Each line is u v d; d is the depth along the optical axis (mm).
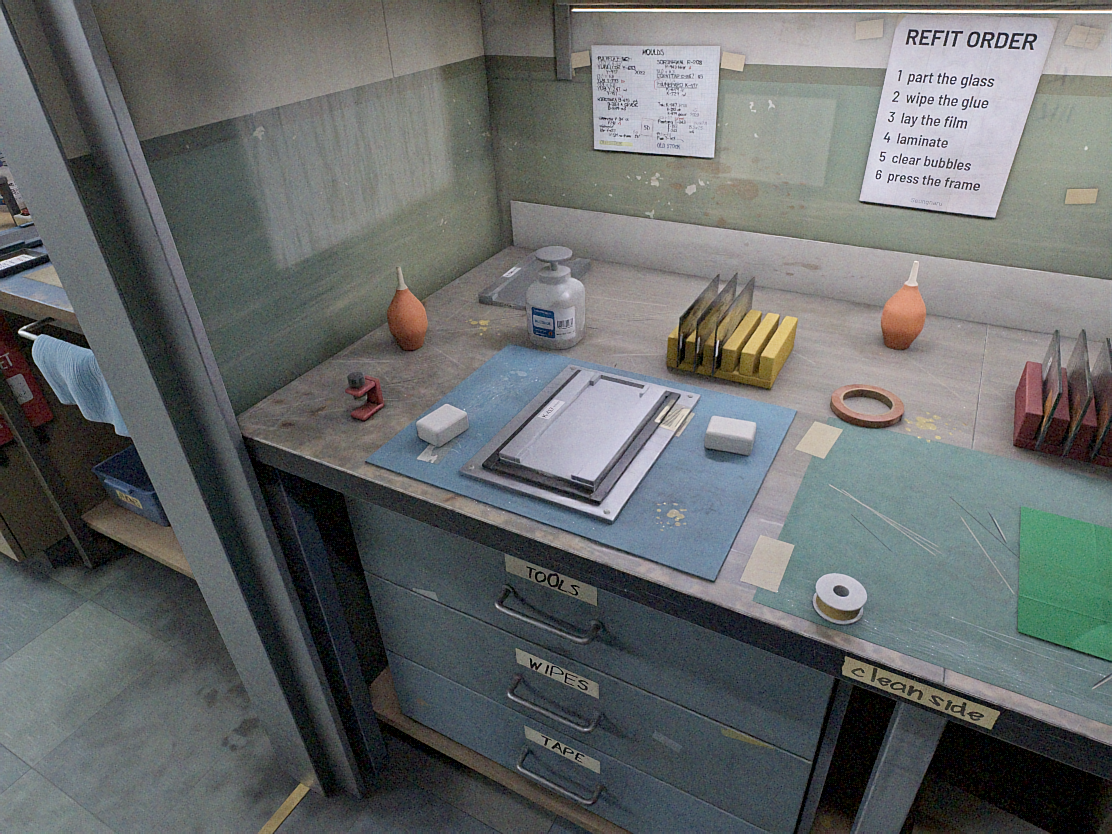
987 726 536
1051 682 534
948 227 978
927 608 596
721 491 726
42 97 641
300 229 928
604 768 978
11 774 1333
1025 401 769
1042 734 516
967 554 645
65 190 690
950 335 987
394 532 931
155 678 1498
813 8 763
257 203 862
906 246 1016
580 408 838
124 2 681
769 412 841
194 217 795
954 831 913
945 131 920
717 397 872
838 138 988
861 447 783
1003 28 841
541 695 960
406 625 1043
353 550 1179
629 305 1105
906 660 555
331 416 875
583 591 802
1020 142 892
